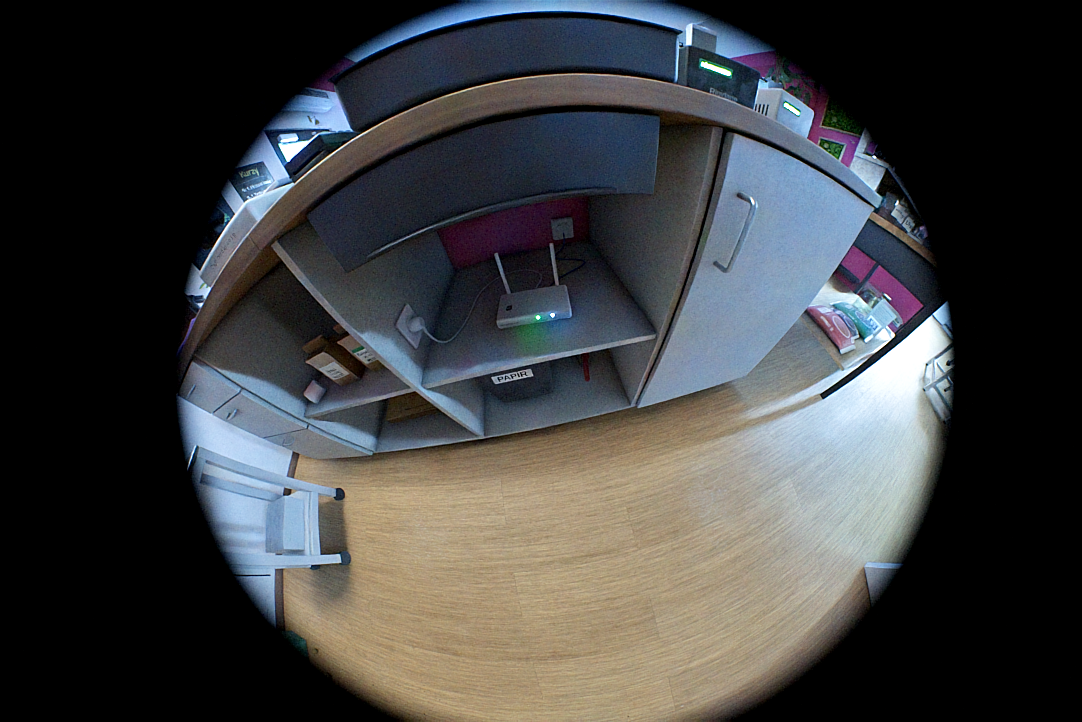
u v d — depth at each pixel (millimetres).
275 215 81
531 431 866
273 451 644
